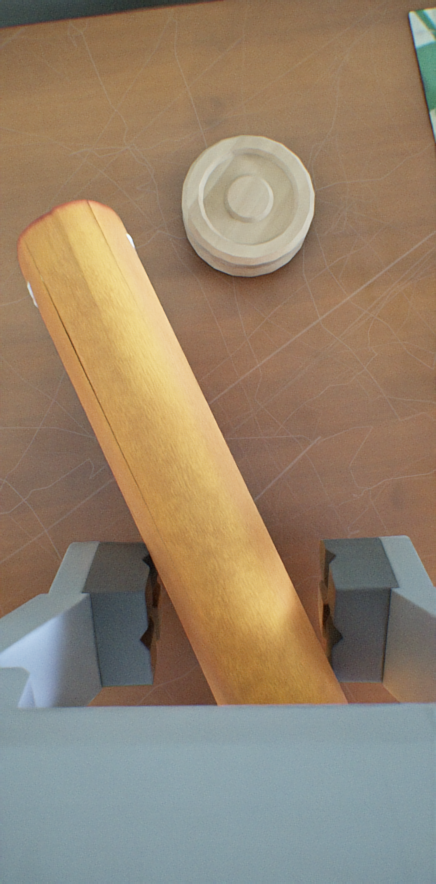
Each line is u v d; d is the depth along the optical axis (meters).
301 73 0.168
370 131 0.167
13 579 0.156
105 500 0.158
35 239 0.091
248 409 0.160
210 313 0.162
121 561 0.103
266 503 0.159
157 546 0.091
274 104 0.167
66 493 0.158
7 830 0.051
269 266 0.158
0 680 0.077
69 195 0.164
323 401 0.161
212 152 0.154
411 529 0.159
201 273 0.163
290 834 0.050
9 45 0.166
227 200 0.153
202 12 0.168
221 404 0.160
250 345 0.162
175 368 0.093
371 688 0.156
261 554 0.091
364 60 0.168
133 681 0.103
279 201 0.154
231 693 0.088
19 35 0.167
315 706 0.063
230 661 0.087
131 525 0.157
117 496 0.158
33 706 0.080
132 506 0.094
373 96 0.168
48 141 0.165
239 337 0.162
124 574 0.100
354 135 0.167
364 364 0.162
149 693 0.154
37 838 0.051
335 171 0.166
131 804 0.053
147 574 0.100
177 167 0.165
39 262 0.092
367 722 0.061
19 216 0.163
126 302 0.091
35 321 0.161
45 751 0.058
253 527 0.092
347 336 0.162
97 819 0.052
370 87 0.168
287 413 0.160
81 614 0.095
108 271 0.091
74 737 0.060
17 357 0.160
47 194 0.164
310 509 0.159
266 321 0.162
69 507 0.157
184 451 0.089
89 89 0.166
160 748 0.058
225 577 0.087
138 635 0.099
